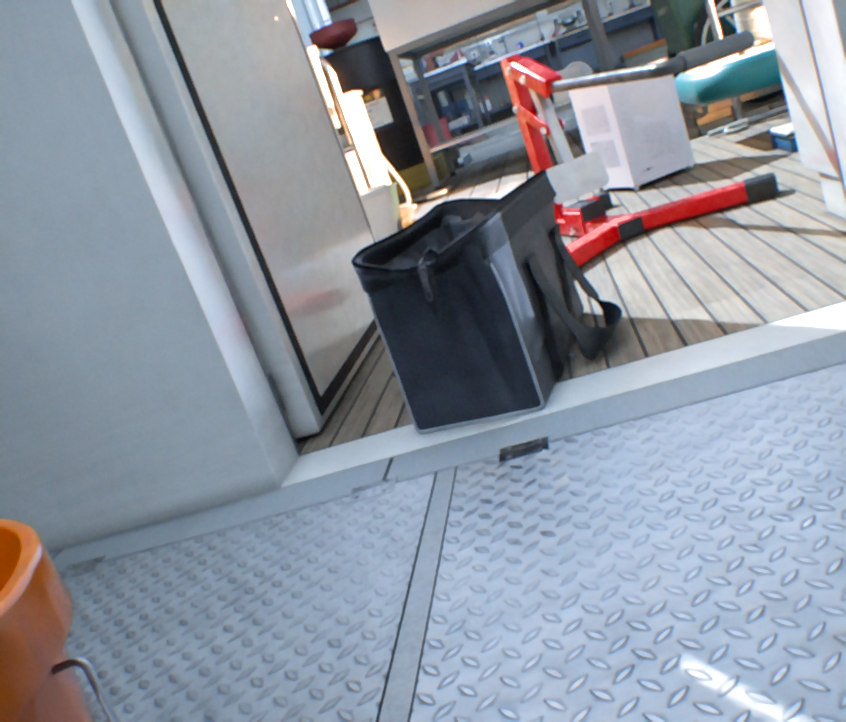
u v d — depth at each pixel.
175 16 1.185
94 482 1.162
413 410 1.123
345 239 1.718
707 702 0.508
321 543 0.914
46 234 1.056
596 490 0.812
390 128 5.634
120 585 0.997
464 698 0.592
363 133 3.694
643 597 0.630
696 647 0.559
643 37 12.370
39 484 1.176
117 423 1.128
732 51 1.472
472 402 1.090
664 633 0.583
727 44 1.465
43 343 1.105
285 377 1.248
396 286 1.074
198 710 0.691
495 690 0.589
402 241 1.232
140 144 1.027
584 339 1.144
